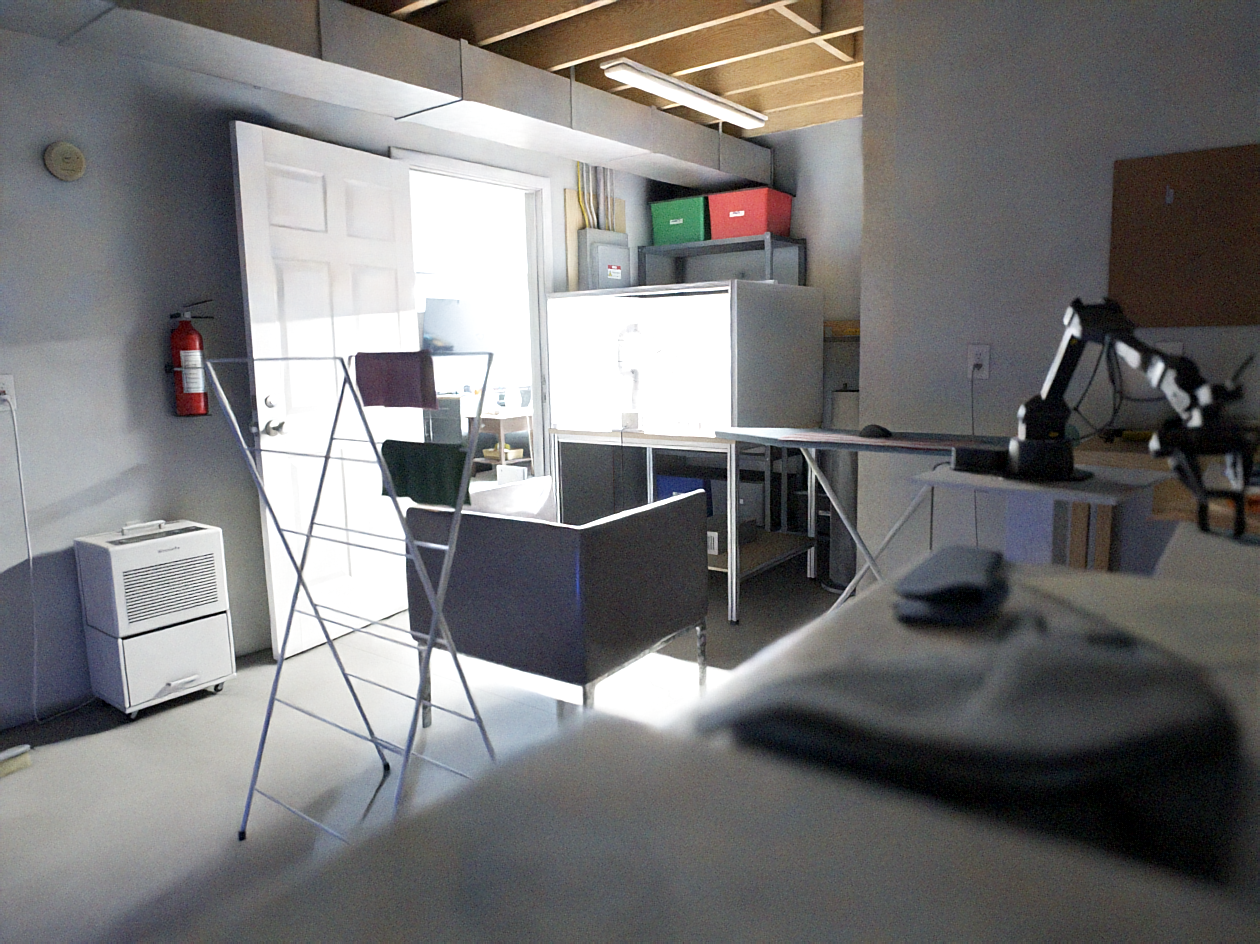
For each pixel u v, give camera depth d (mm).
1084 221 2602
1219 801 397
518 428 7860
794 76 3748
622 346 3937
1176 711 427
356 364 2216
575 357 4248
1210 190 2389
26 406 2744
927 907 330
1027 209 2695
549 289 4660
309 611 3429
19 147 2674
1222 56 2338
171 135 3044
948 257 2863
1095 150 2558
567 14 2978
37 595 2805
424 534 2566
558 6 2976
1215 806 396
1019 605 890
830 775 508
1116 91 2505
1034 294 2715
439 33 3350
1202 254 2420
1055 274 2671
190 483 3190
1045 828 442
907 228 2934
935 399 2951
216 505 3276
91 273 2869
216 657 2981
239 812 2230
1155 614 845
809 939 314
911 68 2855
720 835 383
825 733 486
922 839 375
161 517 3113
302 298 3328
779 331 3744
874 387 3079
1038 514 1858
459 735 2659
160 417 3086
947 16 2764
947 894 337
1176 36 2396
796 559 4715
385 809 2235
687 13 3127
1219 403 1236
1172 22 2398
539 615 2332
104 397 2930
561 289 4757
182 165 3083
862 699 621
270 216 3181
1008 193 2723
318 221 3380
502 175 4324
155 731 2722
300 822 2178
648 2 3222
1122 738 424
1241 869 439
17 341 2710
